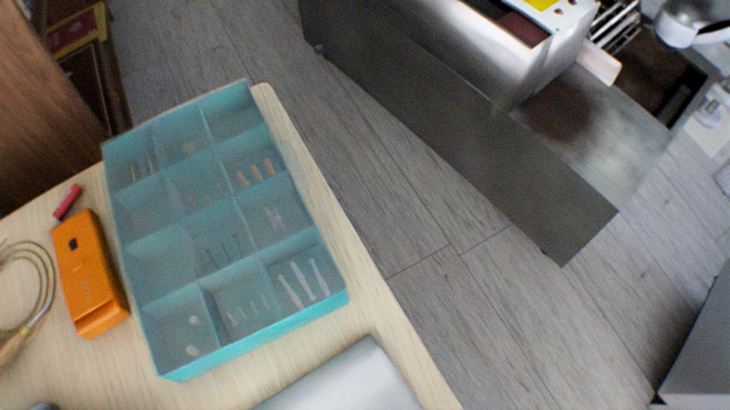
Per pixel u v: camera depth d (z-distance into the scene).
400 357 0.411
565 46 0.650
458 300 0.863
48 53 0.535
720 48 1.239
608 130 0.681
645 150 0.664
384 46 0.844
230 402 0.389
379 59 0.890
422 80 0.820
